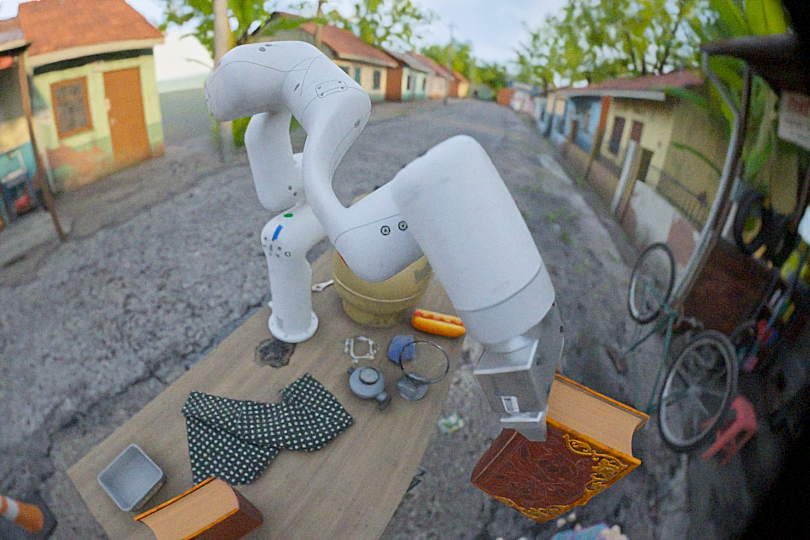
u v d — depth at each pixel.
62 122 3.837
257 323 0.753
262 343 0.696
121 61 4.330
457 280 0.175
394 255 0.237
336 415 0.531
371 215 0.240
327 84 0.291
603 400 0.154
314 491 0.393
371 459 0.447
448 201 0.162
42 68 3.046
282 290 0.638
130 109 4.981
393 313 0.686
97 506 0.285
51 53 2.817
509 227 0.156
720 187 0.816
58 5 3.357
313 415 0.529
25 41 2.548
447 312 0.788
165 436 0.456
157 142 5.758
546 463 0.166
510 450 0.200
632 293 1.477
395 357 0.641
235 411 0.523
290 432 0.480
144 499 0.318
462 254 0.166
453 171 0.158
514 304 0.156
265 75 0.313
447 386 0.579
